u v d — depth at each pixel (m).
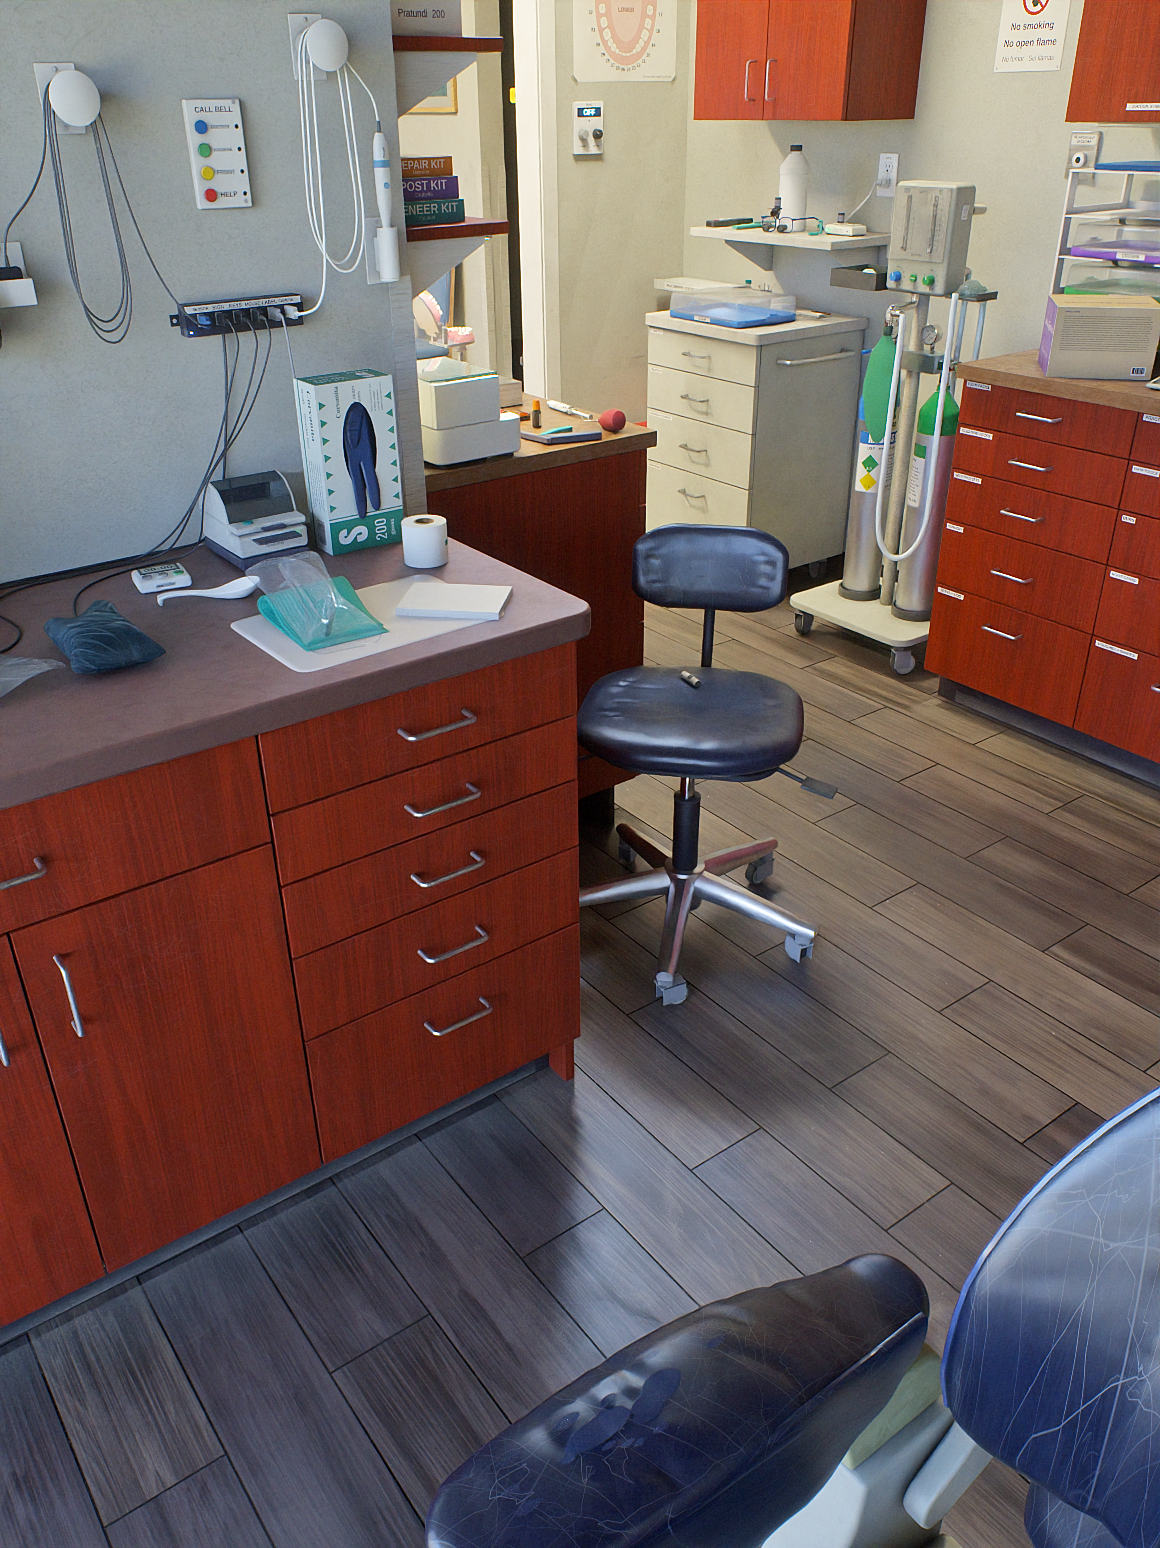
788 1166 1.914
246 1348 1.646
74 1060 1.468
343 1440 1.531
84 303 1.661
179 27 1.626
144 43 1.609
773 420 3.736
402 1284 1.732
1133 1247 0.744
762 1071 2.102
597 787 2.747
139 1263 1.744
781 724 2.160
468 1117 2.015
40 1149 1.488
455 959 1.784
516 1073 2.076
